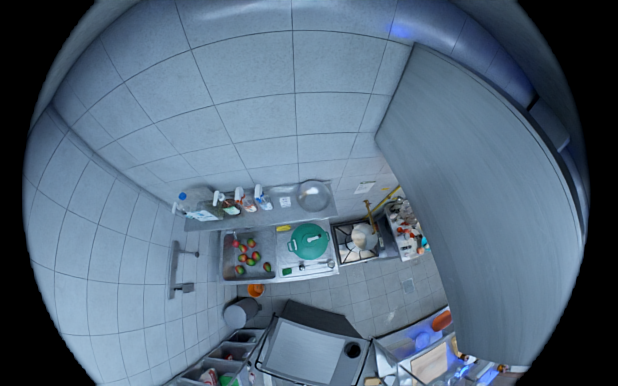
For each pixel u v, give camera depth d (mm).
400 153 524
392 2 206
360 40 316
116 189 530
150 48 208
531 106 358
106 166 461
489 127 187
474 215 251
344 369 874
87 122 252
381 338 1438
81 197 302
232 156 685
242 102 457
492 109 168
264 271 1572
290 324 1106
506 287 141
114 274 417
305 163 824
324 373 860
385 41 313
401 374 766
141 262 630
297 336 1050
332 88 459
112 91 239
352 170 950
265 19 249
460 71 208
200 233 1380
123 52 169
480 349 137
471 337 182
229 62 331
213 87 384
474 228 250
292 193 1002
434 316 1488
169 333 623
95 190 390
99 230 391
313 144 701
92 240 337
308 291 1953
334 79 430
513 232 150
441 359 751
